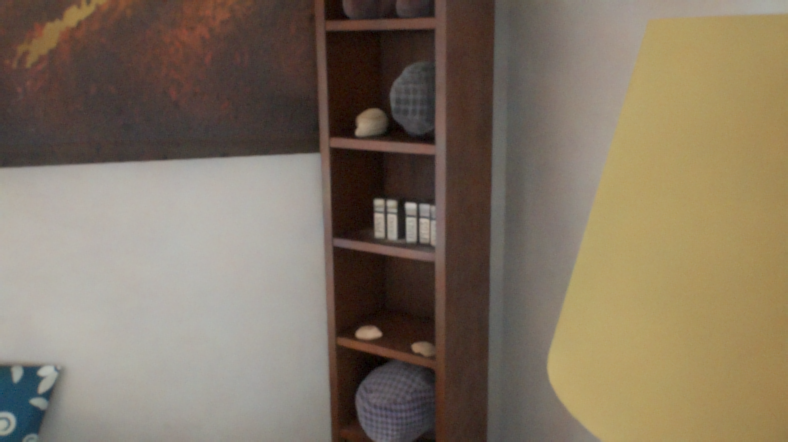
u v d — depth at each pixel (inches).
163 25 50.20
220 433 59.38
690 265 15.57
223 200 55.19
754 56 14.81
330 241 49.68
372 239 49.01
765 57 14.65
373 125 47.87
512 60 56.85
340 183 49.68
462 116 44.96
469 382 50.42
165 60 50.74
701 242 15.41
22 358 54.52
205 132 52.44
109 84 50.28
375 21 44.43
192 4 50.31
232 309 57.26
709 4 34.01
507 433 63.44
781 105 14.40
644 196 16.89
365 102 51.10
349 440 53.70
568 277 49.96
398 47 51.20
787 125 14.32
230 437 59.66
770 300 14.40
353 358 53.54
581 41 46.00
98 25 49.30
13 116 49.40
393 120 52.65
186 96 51.59
